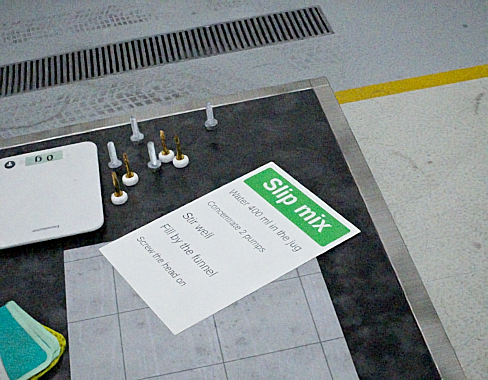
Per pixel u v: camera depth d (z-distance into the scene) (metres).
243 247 1.318
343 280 1.253
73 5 3.773
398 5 3.494
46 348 1.186
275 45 3.354
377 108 2.991
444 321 2.274
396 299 1.216
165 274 1.292
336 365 1.138
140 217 1.396
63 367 1.183
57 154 1.510
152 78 3.269
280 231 1.335
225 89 3.165
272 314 1.215
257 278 1.268
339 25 3.419
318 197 1.389
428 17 3.404
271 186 1.415
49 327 1.240
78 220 1.377
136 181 1.457
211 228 1.356
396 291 1.227
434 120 2.911
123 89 3.234
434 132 2.864
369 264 1.271
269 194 1.401
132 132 1.568
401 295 1.220
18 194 1.441
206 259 1.307
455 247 2.468
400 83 3.088
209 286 1.265
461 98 2.988
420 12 3.438
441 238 2.500
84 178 1.454
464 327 2.251
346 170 1.431
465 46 3.227
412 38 3.300
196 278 1.280
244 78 3.206
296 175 1.435
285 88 1.622
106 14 3.678
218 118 1.573
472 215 2.557
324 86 1.614
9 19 3.746
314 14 3.498
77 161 1.490
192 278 1.280
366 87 3.089
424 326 1.174
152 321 1.227
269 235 1.331
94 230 1.364
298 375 1.133
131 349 1.193
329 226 1.333
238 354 1.169
